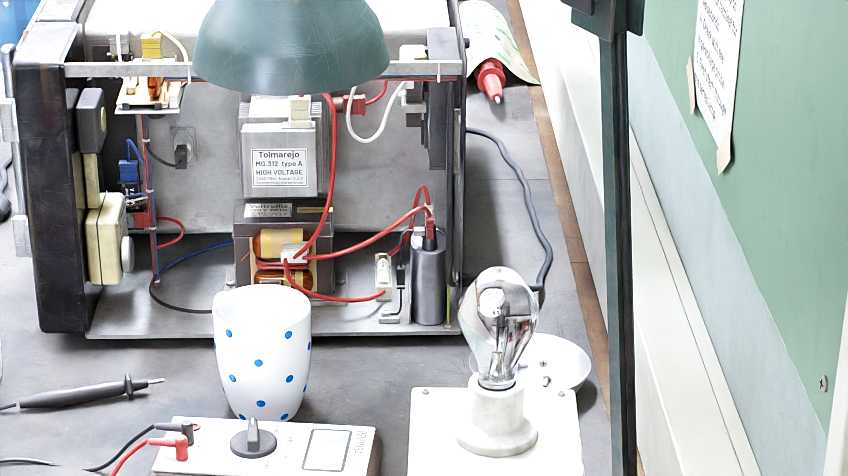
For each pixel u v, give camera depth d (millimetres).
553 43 1997
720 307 1327
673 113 1523
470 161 1956
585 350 1566
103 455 1405
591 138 1737
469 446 1257
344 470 1318
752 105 1140
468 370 1532
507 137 2021
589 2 905
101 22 1572
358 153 1628
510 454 1254
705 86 1291
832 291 947
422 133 1543
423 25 1578
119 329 1564
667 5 1459
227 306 1450
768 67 1093
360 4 1294
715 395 1286
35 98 1447
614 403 1008
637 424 1392
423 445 1266
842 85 923
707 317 1379
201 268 1675
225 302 1447
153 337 1557
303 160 1508
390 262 1671
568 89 1861
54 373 1523
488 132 2017
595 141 1730
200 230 1660
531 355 1533
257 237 1564
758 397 1200
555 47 1983
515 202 1856
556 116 1968
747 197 1158
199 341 1577
